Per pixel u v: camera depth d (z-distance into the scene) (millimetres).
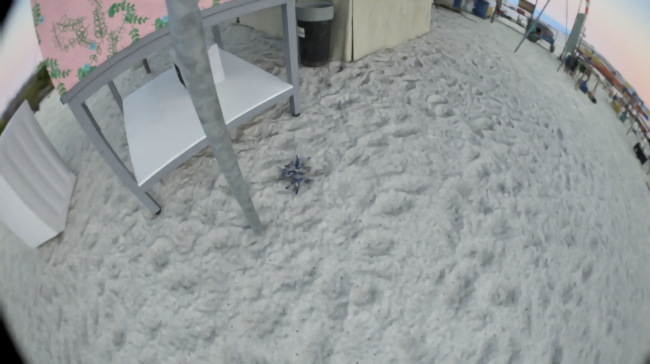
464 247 936
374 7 1754
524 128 1560
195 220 965
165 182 1085
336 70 1846
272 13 2211
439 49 2420
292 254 908
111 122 1448
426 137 1375
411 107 1564
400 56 2132
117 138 1310
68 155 1180
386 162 1232
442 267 882
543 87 2302
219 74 1255
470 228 996
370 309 780
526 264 856
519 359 564
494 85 1987
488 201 1094
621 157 1601
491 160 1288
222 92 1211
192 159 1196
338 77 1770
